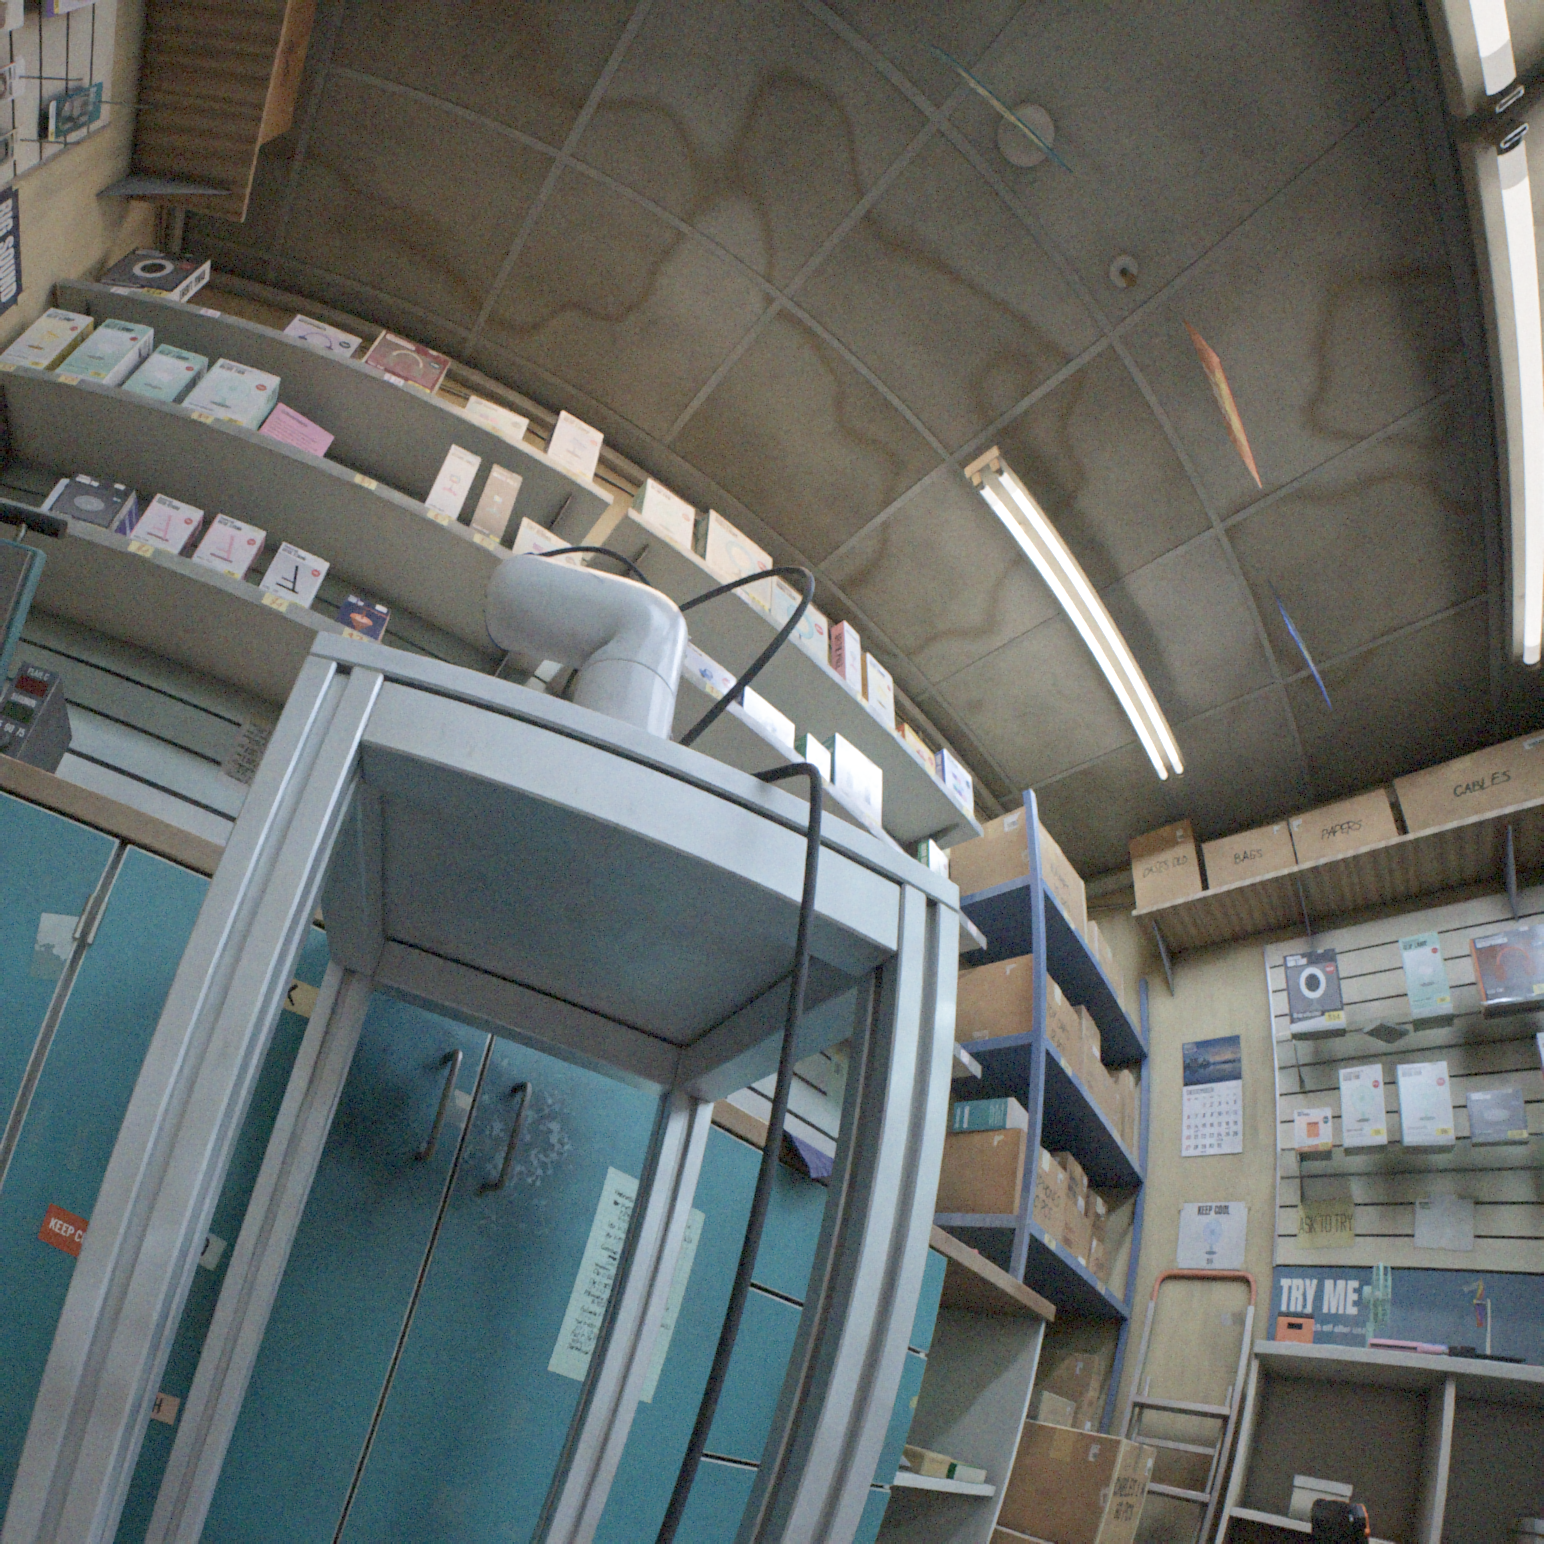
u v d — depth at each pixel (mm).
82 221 885
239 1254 585
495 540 1177
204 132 773
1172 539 752
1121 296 422
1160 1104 1512
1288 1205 917
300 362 1129
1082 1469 874
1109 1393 1424
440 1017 724
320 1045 613
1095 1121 1415
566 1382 731
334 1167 686
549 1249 736
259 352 1121
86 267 1023
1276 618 636
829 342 996
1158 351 448
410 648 1353
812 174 625
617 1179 762
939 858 1440
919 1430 1260
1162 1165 1461
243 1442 644
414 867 496
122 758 1194
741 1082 518
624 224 957
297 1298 668
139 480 1186
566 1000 612
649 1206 576
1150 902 1476
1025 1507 975
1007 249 513
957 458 1058
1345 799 739
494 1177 726
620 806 306
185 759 1222
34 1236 612
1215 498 577
